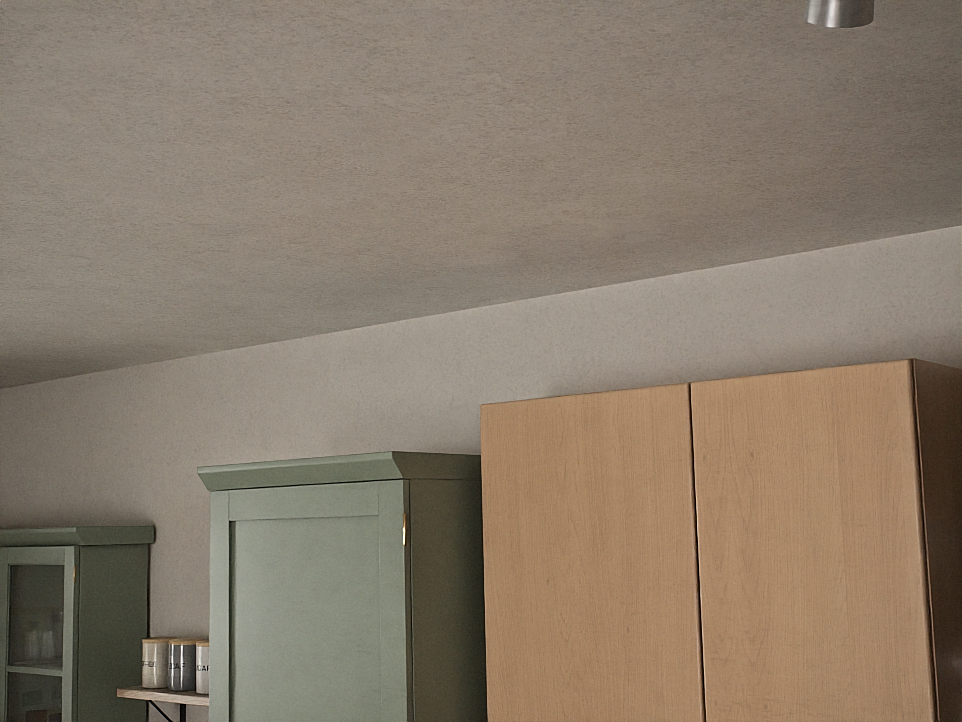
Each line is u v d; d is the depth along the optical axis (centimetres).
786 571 221.9
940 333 240.8
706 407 234.8
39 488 435.6
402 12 135.3
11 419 451.0
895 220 234.7
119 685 378.4
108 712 374.6
